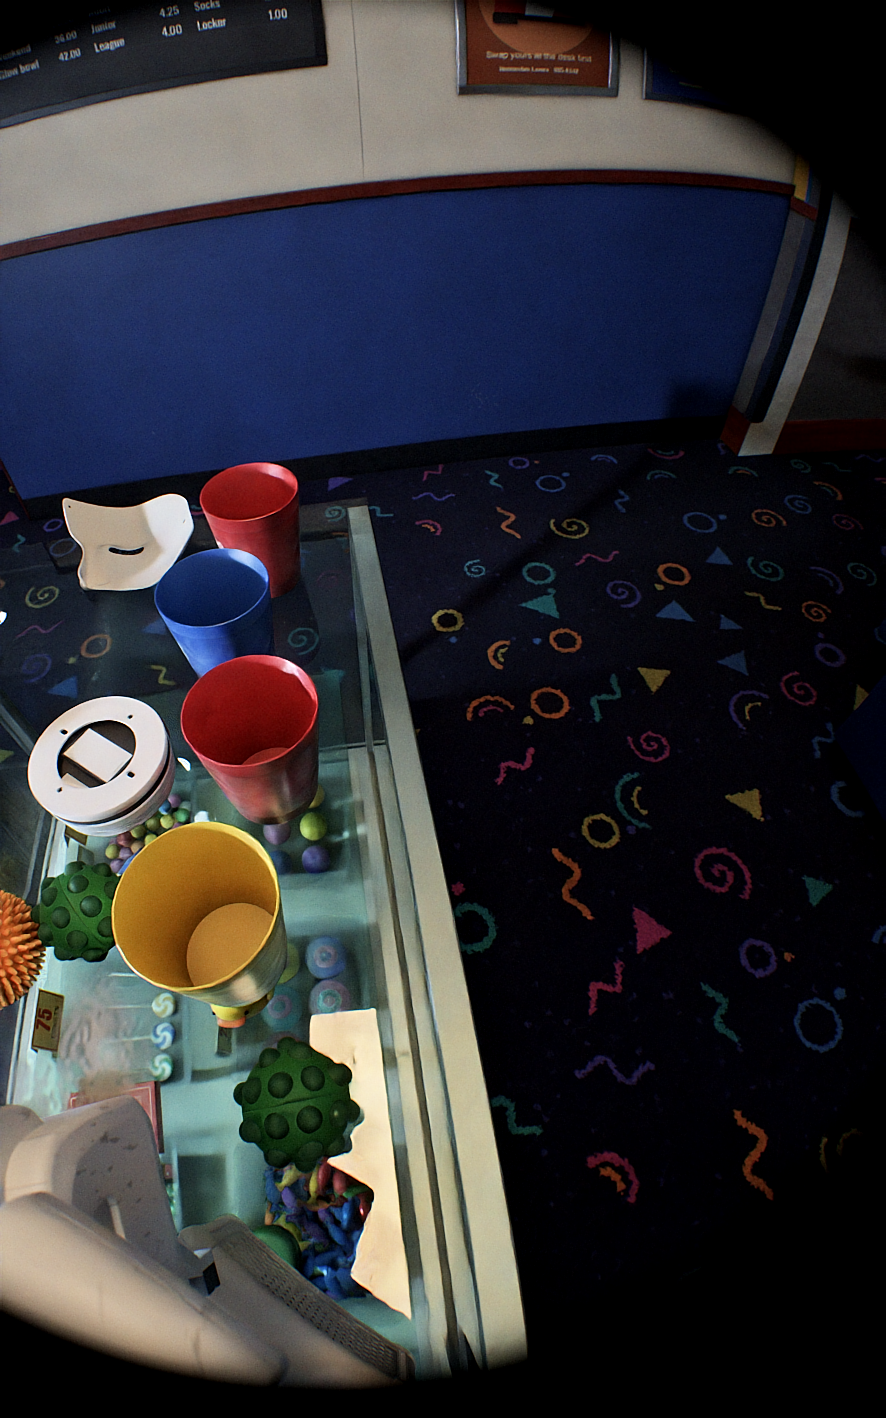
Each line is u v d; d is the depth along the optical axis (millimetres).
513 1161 1001
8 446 2147
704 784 1421
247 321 1903
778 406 2085
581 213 1704
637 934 1227
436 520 2143
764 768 1428
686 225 1726
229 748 474
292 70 1391
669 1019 1117
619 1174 964
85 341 1897
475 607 1860
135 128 1464
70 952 376
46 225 1625
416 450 2307
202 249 1725
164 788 470
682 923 1229
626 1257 875
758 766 1433
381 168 1598
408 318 1935
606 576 1892
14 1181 145
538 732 1561
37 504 2341
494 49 1357
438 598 1899
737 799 1387
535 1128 1031
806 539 1923
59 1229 101
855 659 1599
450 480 2287
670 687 1607
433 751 1555
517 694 1642
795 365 1958
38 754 467
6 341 1863
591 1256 887
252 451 2262
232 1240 269
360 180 1619
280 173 1590
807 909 1207
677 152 1560
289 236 1719
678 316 1960
